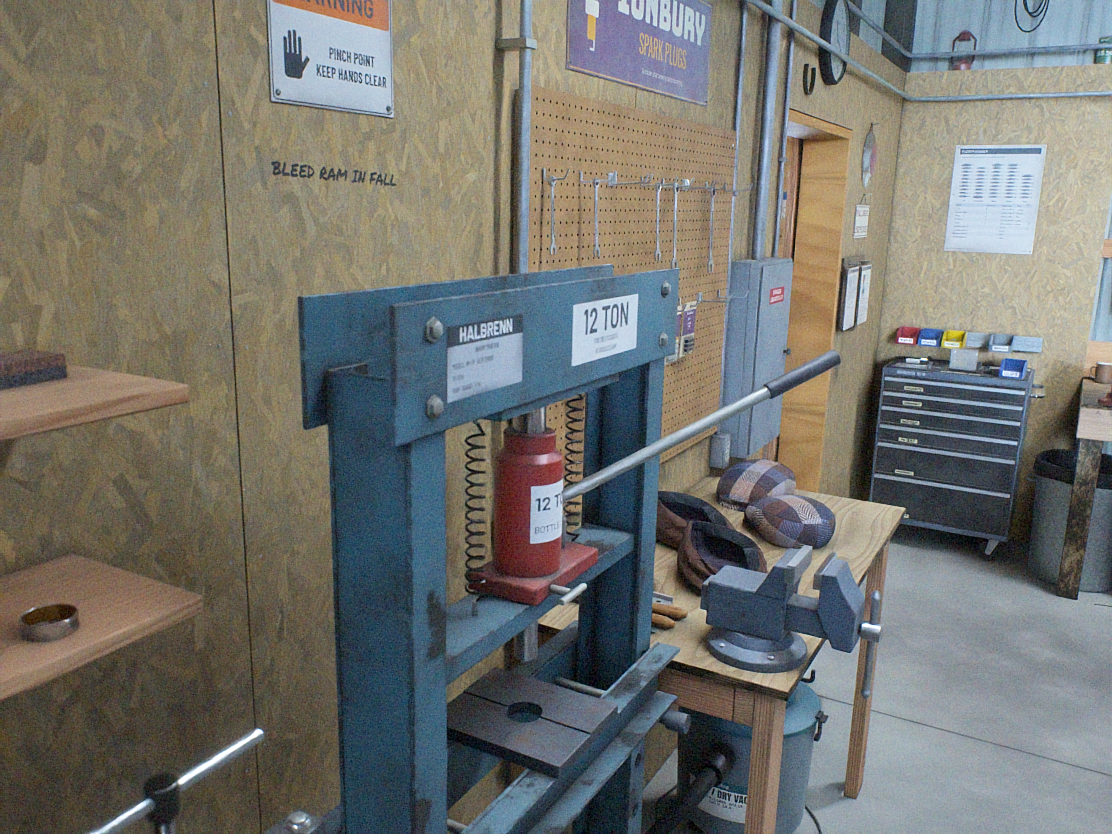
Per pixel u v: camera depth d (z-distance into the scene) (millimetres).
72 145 993
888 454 4848
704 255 2613
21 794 1041
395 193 1460
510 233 1765
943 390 4654
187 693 1230
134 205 1066
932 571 4588
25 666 798
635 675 1514
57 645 837
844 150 4025
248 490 1276
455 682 1807
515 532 1252
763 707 1711
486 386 1041
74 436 1040
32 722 1041
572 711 1366
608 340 1298
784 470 2698
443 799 1091
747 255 3013
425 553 992
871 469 5366
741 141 2819
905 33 4886
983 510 4667
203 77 1124
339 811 1163
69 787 1094
